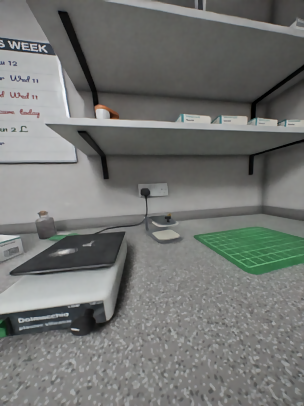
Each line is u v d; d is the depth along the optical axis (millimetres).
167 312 177
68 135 362
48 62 491
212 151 591
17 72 480
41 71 492
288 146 565
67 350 139
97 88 523
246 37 365
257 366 120
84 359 131
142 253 343
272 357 126
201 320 164
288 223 545
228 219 653
